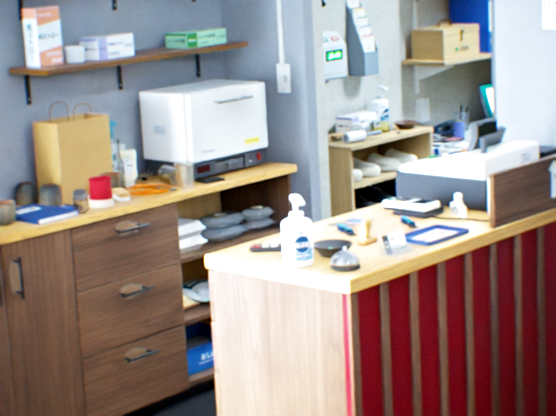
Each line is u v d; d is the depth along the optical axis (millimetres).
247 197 5934
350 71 6610
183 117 5410
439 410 4058
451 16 7139
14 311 4748
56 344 4900
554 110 4916
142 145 5690
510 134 5061
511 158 4486
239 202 5973
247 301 3947
